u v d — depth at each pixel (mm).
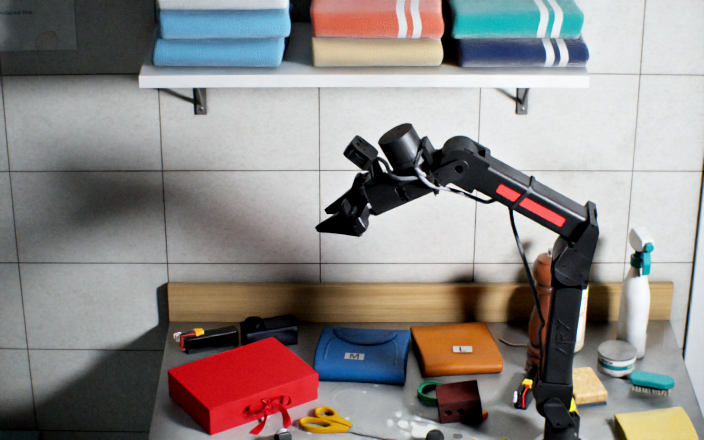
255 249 3179
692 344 3265
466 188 2575
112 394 3327
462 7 2741
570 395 2726
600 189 3125
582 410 2936
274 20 2712
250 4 2695
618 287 3196
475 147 2589
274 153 3089
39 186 3116
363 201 2634
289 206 3138
